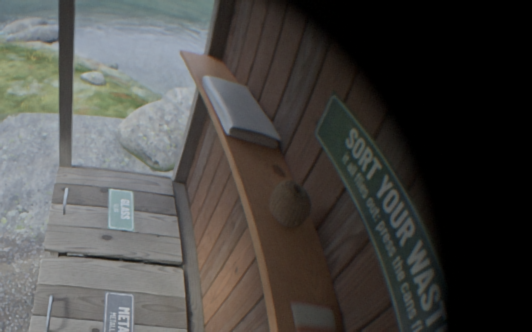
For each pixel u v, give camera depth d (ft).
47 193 8.660
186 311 4.139
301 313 1.497
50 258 4.453
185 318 4.090
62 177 5.151
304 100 1.710
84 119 10.344
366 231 1.296
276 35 1.784
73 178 5.142
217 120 2.349
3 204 8.486
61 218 4.760
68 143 4.903
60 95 4.130
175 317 4.095
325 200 1.695
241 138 2.233
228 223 3.493
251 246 2.912
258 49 2.194
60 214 4.794
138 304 4.169
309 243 1.782
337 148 1.458
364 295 1.335
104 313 4.109
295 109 1.870
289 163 2.118
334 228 1.622
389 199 1.053
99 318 4.082
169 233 4.677
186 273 4.472
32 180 8.891
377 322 1.208
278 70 1.959
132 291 4.252
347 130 1.304
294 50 1.609
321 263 1.715
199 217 4.551
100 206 4.883
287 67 1.803
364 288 1.336
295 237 1.795
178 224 4.771
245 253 3.046
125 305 4.159
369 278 1.290
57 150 9.507
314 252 1.751
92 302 4.175
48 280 4.306
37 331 4.001
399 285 1.031
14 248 7.857
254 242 1.811
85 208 4.852
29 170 9.083
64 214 4.791
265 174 2.056
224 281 3.573
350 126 1.261
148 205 4.909
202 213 4.418
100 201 4.921
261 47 2.123
